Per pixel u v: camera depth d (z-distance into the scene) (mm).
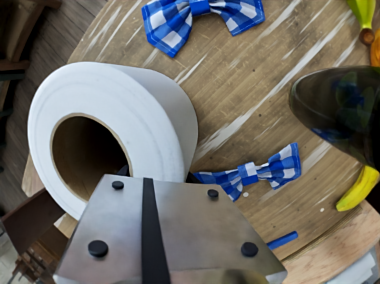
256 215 238
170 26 176
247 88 194
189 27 177
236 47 183
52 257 679
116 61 207
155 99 106
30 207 150
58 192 143
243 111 202
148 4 175
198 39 187
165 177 118
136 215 63
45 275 870
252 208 235
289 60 177
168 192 86
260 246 55
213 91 201
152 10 177
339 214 219
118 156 221
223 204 83
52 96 115
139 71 138
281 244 238
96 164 184
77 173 156
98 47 205
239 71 190
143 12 182
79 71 107
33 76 1234
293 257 269
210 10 164
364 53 152
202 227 63
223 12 166
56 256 692
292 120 195
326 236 245
